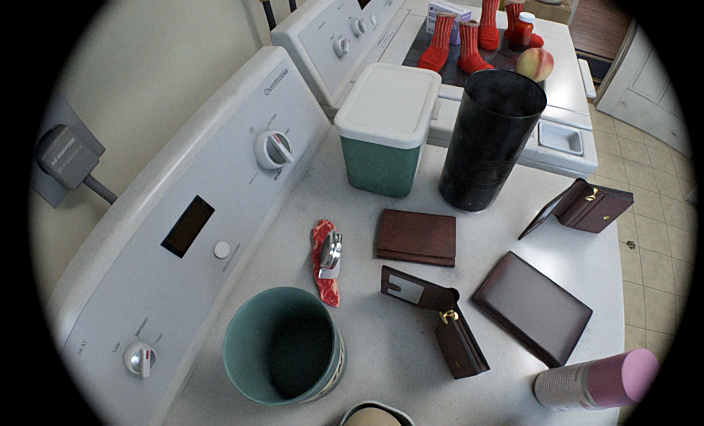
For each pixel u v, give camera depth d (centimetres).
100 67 35.3
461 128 37.1
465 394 33.8
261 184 46.5
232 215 42.2
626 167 168.0
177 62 47.7
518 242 44.7
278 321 35.9
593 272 41.2
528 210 47.7
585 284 40.3
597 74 224.3
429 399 33.8
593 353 35.0
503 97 39.4
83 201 38.5
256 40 65.2
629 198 37.0
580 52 244.6
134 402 30.0
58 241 35.6
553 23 86.6
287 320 37.4
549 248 43.8
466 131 36.4
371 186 49.2
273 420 33.1
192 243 37.1
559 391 28.0
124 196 32.5
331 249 38.2
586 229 44.5
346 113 41.3
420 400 33.8
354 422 28.2
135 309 31.0
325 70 62.0
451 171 43.5
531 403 32.6
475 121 34.2
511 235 45.4
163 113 48.2
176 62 47.5
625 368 19.9
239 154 42.9
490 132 33.8
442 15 65.1
